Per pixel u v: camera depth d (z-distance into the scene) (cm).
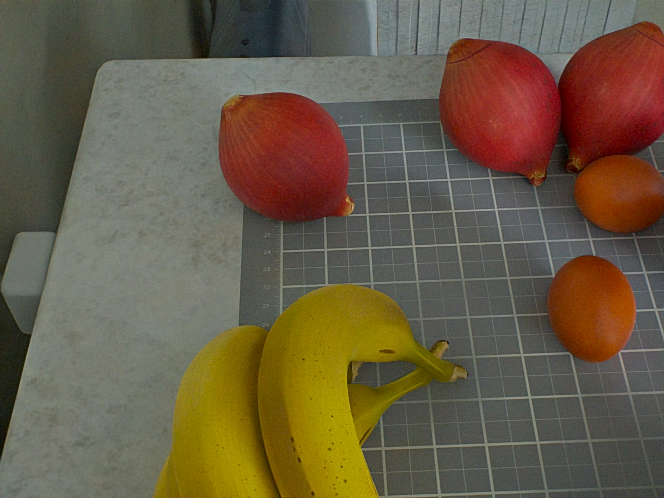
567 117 55.9
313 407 35.1
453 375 47.9
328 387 36.0
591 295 47.1
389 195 57.4
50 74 86.6
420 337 51.0
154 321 52.4
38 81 83.3
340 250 54.9
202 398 36.4
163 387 49.8
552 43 156.3
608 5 150.3
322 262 54.4
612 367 49.5
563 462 46.2
